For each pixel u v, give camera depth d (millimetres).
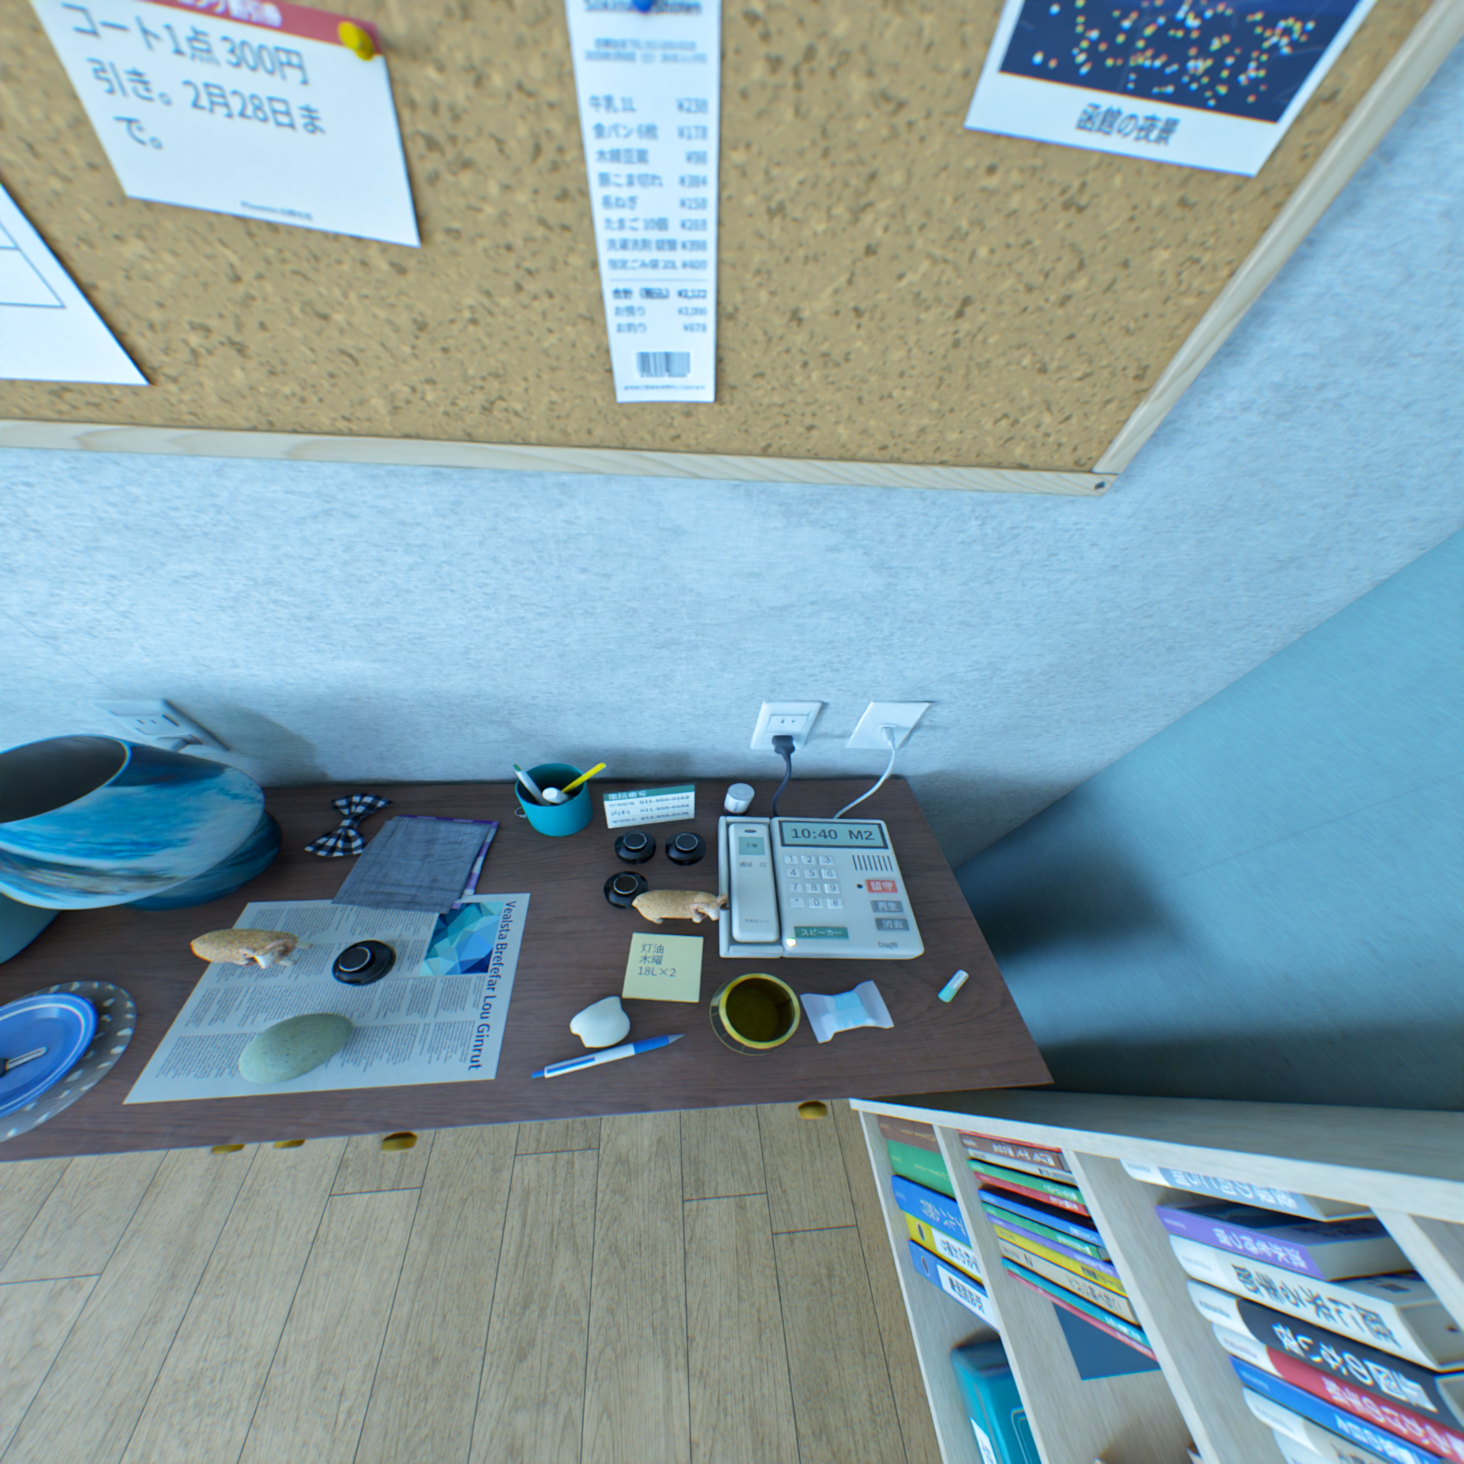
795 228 262
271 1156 947
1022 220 265
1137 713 692
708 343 300
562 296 280
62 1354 769
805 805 740
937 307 294
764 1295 858
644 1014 523
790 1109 1050
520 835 672
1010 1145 631
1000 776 830
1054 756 782
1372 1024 518
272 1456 717
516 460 347
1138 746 768
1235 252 281
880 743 709
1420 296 311
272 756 661
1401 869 498
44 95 215
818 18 210
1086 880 860
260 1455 717
